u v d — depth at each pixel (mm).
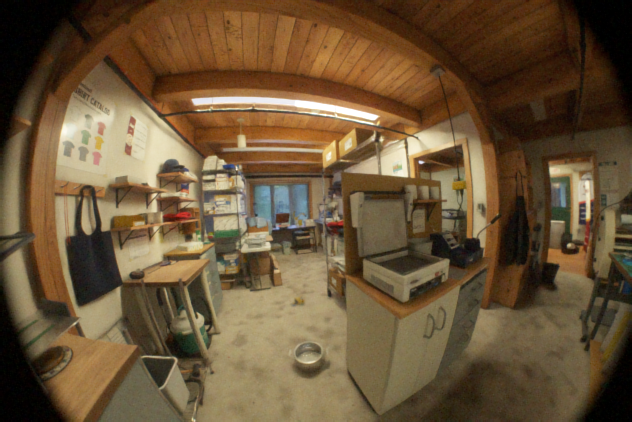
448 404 561
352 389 849
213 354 1097
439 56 880
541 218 1687
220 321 1603
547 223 1573
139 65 648
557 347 445
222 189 2390
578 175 1727
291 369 1049
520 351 655
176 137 1617
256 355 1173
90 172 482
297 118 2391
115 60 399
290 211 5423
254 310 1908
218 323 1561
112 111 563
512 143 1196
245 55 1063
